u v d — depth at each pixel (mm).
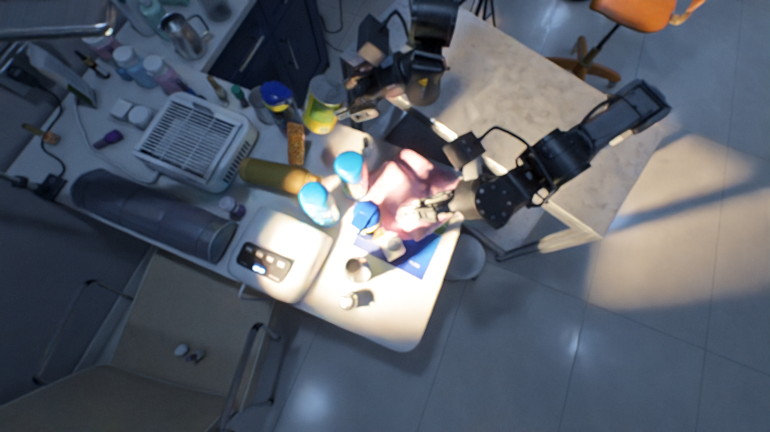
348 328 762
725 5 2073
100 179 785
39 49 764
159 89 932
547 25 1990
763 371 1459
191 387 978
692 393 1427
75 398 780
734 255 1608
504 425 1376
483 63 992
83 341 1320
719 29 2015
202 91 933
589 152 425
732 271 1585
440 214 556
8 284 972
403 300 782
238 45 1089
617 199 877
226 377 991
